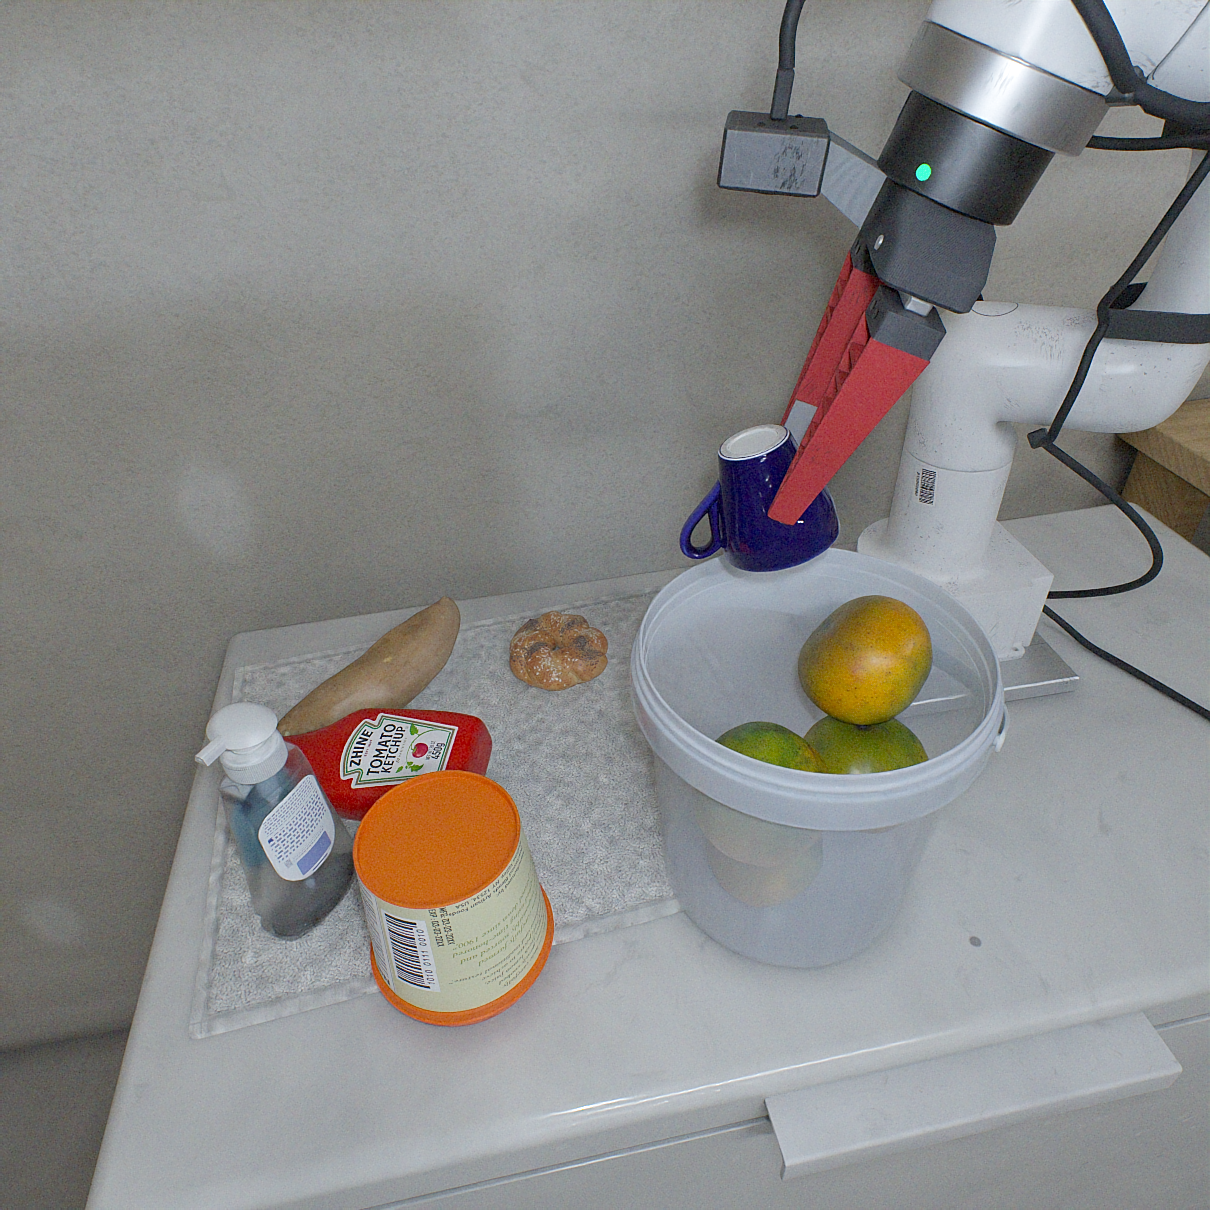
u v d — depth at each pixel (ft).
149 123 2.151
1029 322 1.841
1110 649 2.416
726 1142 1.701
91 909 3.877
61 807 3.473
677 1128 1.577
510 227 2.461
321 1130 1.503
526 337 2.664
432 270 2.492
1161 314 1.682
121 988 4.272
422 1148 1.479
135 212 2.262
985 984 1.660
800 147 1.080
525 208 2.438
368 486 2.869
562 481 2.998
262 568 2.982
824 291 2.758
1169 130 1.603
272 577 3.011
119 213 2.257
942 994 1.648
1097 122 1.014
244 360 2.545
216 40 2.077
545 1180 1.642
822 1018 1.622
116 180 2.211
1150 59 0.942
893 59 2.385
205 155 2.215
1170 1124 2.210
